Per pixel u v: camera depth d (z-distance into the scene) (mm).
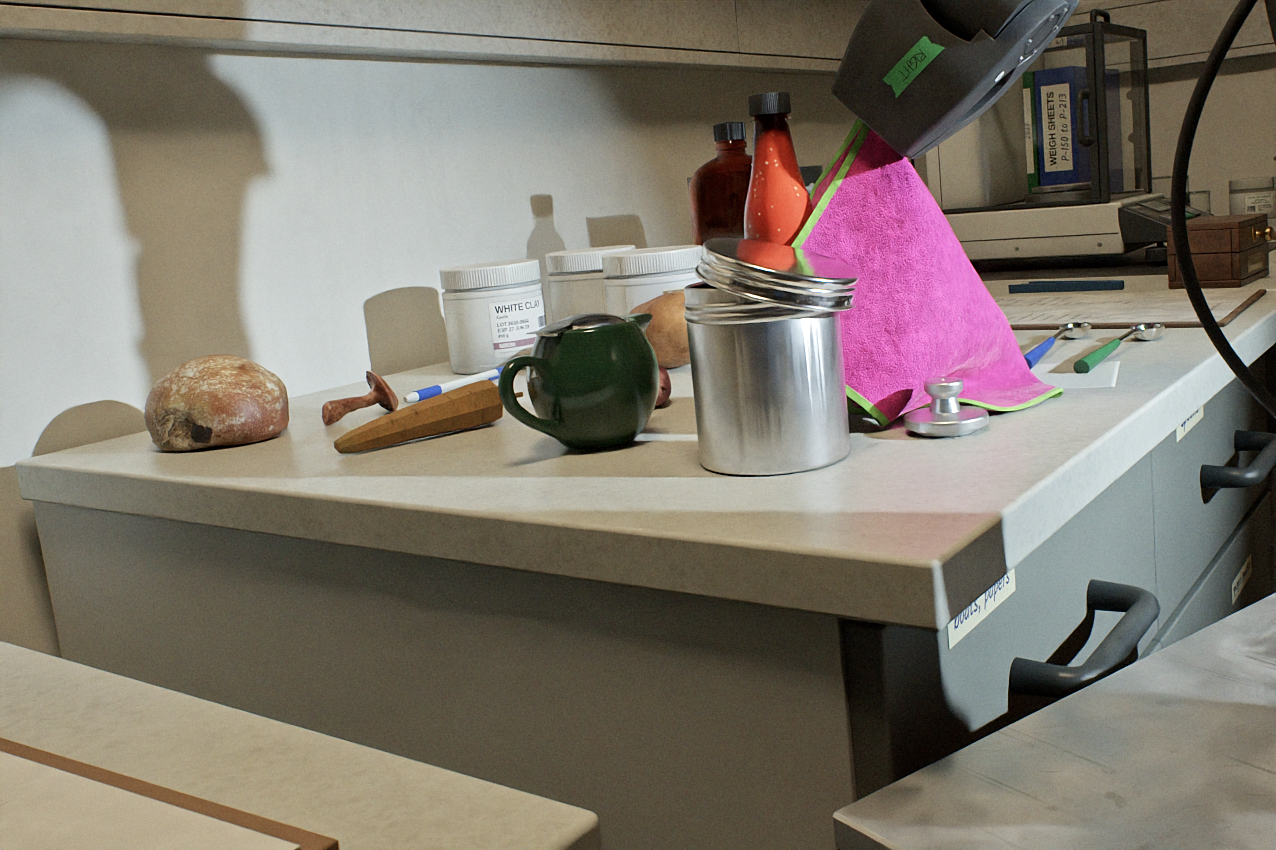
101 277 952
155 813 310
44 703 404
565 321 721
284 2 1036
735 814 556
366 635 690
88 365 944
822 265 640
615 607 575
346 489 684
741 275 606
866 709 508
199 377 850
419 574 653
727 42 1597
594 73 1444
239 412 845
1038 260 1759
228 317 1045
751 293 605
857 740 514
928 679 536
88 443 945
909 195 706
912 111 677
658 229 1551
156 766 348
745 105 1717
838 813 470
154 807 313
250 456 811
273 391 871
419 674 669
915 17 665
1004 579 610
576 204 1419
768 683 531
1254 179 2157
